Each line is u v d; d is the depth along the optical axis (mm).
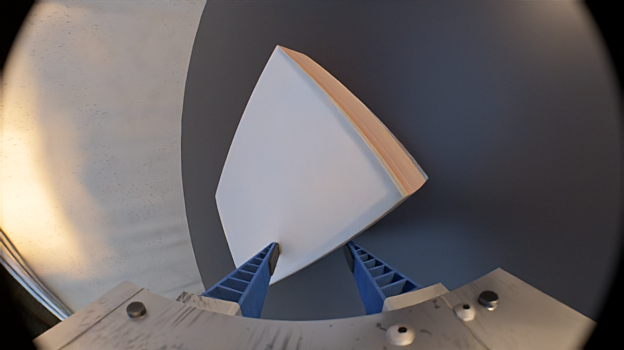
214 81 331
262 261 102
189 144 510
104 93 327
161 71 460
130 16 275
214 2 362
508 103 64
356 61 133
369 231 147
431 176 110
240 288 77
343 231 95
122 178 471
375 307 64
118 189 463
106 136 378
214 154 351
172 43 441
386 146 97
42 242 205
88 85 270
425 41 93
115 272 470
